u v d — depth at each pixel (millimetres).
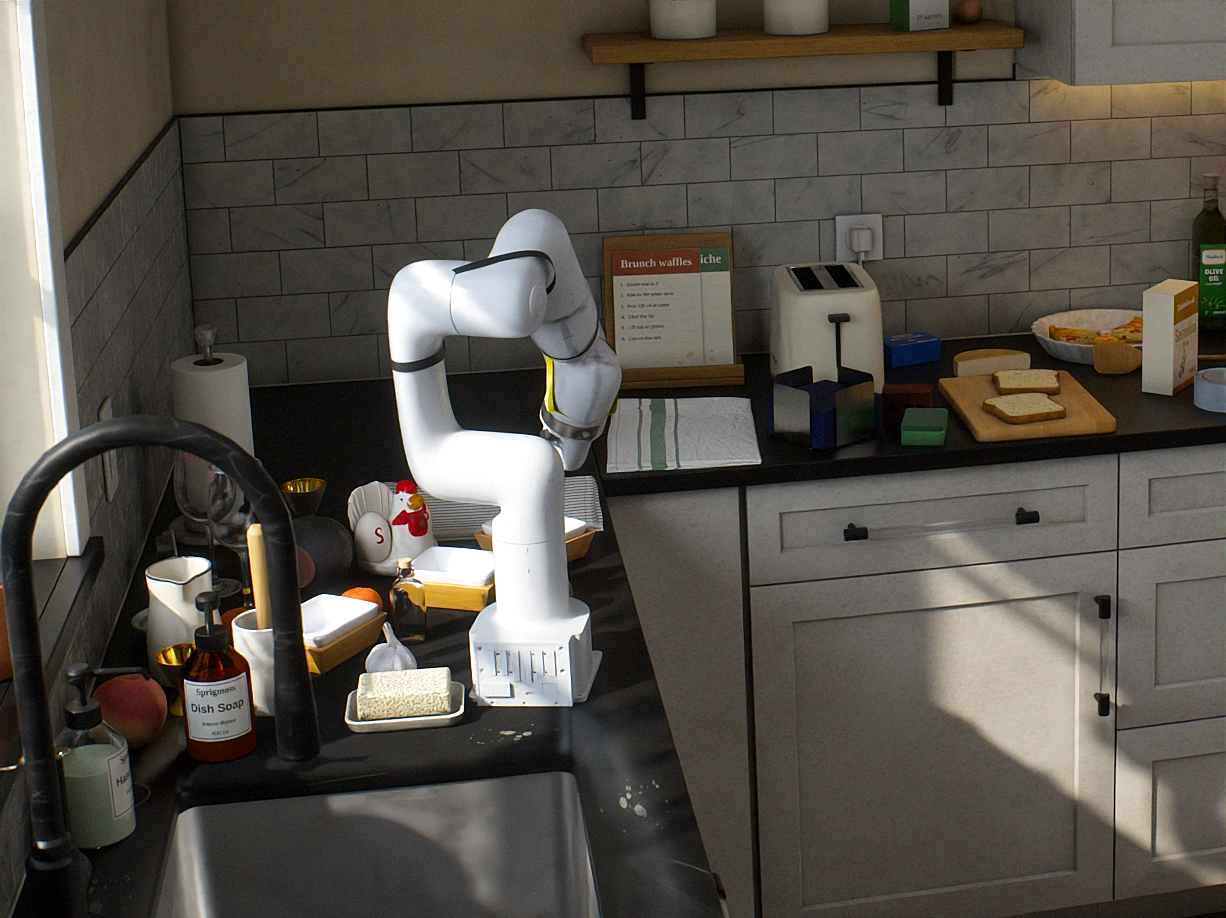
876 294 3297
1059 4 3393
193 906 2014
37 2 2105
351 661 2303
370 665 2222
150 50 3070
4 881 1736
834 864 3184
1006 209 3707
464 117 3433
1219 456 3225
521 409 3295
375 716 2125
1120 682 3249
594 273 3534
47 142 2126
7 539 1576
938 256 3688
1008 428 3122
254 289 3390
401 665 2219
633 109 3498
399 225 3435
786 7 3394
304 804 2043
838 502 3076
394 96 3405
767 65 3559
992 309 3731
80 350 2304
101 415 2391
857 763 3164
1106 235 3764
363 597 2406
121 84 2767
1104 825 3286
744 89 3549
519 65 3450
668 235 3506
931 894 3228
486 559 2516
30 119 2093
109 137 2643
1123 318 3754
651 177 3532
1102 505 3188
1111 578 3213
